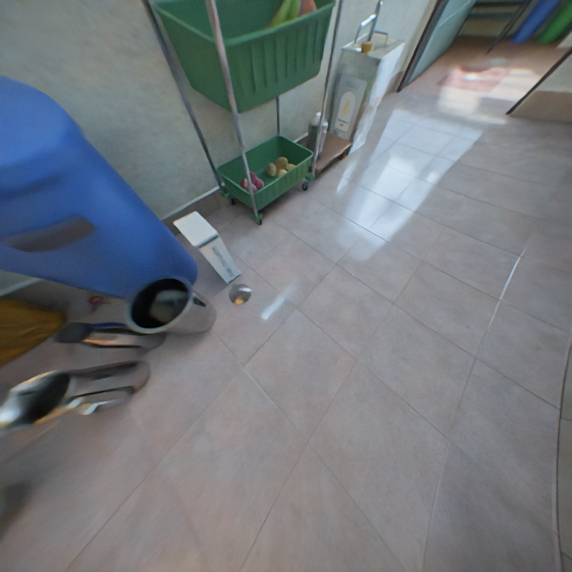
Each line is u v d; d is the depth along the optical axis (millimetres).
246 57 402
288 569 390
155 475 442
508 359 576
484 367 563
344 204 908
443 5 1274
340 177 1013
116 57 443
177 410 495
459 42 1894
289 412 495
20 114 293
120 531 412
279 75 479
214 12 329
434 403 515
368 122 1041
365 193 949
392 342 589
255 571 388
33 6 375
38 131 280
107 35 425
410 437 479
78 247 334
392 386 530
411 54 1361
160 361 551
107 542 407
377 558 399
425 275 713
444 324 621
